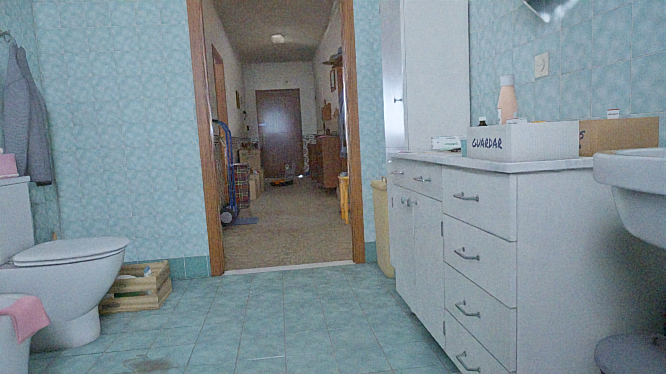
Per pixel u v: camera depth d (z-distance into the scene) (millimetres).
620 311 1078
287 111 10400
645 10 1098
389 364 1663
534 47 1585
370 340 1864
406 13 2044
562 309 1058
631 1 1141
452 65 2099
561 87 1450
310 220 4709
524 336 1055
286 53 9252
